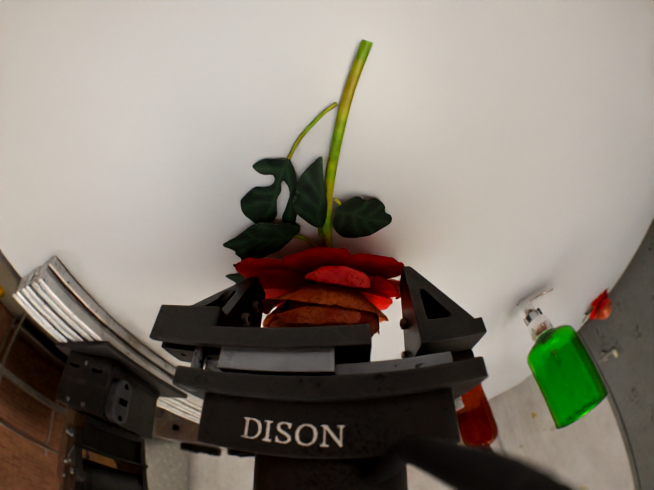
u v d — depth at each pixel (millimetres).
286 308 155
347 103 102
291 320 123
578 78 87
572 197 160
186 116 99
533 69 90
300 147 119
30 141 72
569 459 506
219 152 114
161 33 68
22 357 1299
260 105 103
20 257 121
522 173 140
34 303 124
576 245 213
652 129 96
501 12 70
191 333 81
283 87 99
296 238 155
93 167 101
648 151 120
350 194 140
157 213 129
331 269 125
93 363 165
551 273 240
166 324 84
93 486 70
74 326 148
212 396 66
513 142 125
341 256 131
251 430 58
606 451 291
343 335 76
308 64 93
